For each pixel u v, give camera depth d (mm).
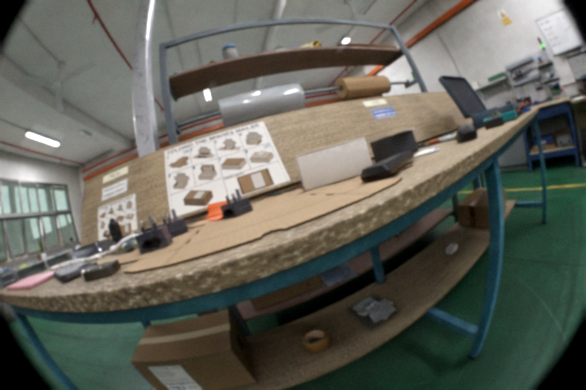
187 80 1039
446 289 677
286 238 170
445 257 915
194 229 394
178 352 478
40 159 2360
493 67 1876
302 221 201
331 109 935
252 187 707
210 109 5354
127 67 2241
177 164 727
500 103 2022
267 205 450
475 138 379
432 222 1375
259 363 617
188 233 356
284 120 873
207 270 143
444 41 2545
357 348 585
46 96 1247
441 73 2959
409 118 975
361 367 606
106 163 4587
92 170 4415
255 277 152
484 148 249
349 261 1331
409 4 2523
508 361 193
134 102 847
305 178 495
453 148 370
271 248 157
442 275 787
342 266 1291
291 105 1145
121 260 229
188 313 169
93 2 792
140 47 852
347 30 3377
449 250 919
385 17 2993
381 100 1019
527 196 1100
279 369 567
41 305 69
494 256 342
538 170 1314
